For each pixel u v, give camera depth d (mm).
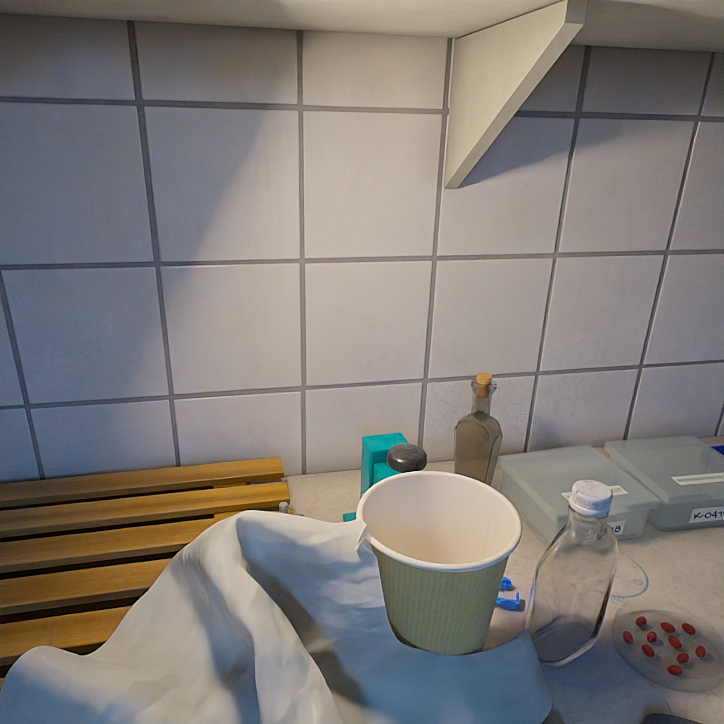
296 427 719
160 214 594
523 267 698
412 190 636
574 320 741
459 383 742
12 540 572
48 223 576
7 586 490
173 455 700
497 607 542
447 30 540
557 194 671
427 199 644
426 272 676
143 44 535
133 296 619
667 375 804
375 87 589
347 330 684
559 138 647
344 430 734
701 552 619
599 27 508
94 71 536
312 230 631
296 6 448
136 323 631
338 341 687
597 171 671
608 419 813
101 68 536
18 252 581
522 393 767
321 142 599
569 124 643
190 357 658
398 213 643
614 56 625
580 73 625
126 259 604
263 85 568
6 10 489
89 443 673
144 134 565
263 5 447
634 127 660
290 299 656
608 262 719
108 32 526
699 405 836
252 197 605
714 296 770
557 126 641
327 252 644
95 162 564
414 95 599
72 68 531
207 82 557
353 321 681
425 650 411
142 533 557
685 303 765
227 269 629
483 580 386
